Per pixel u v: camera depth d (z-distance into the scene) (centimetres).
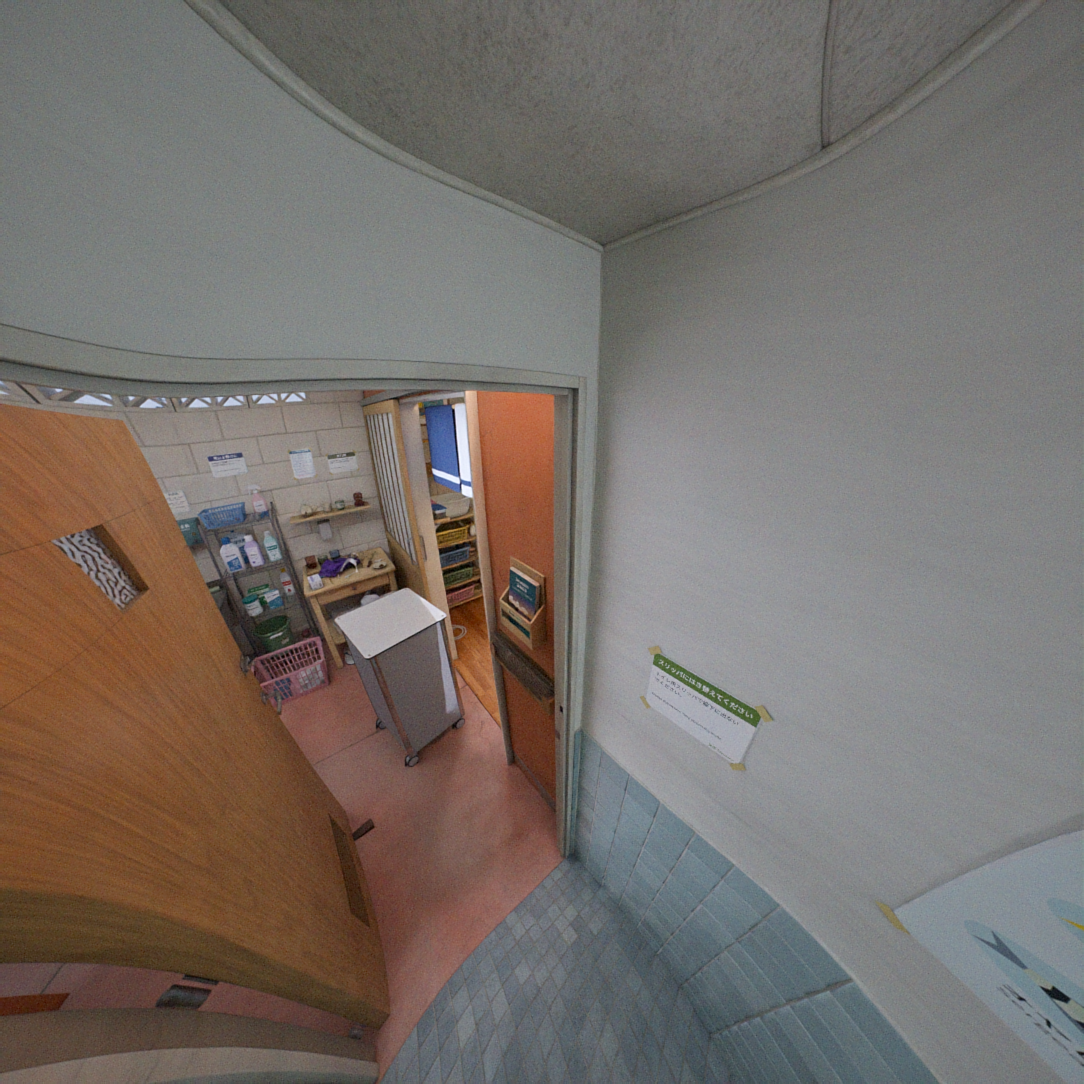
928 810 30.2
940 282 21.2
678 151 24.4
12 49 15.9
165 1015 39.3
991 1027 32.5
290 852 65.5
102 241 17.3
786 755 43.2
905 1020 38.8
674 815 66.2
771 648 41.9
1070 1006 27.9
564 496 58.4
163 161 17.9
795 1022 53.4
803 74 19.1
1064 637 21.3
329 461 224.5
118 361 18.3
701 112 20.9
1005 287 19.5
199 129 18.3
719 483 42.0
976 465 22.4
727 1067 78.2
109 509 48.3
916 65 19.5
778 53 18.1
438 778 157.9
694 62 18.3
